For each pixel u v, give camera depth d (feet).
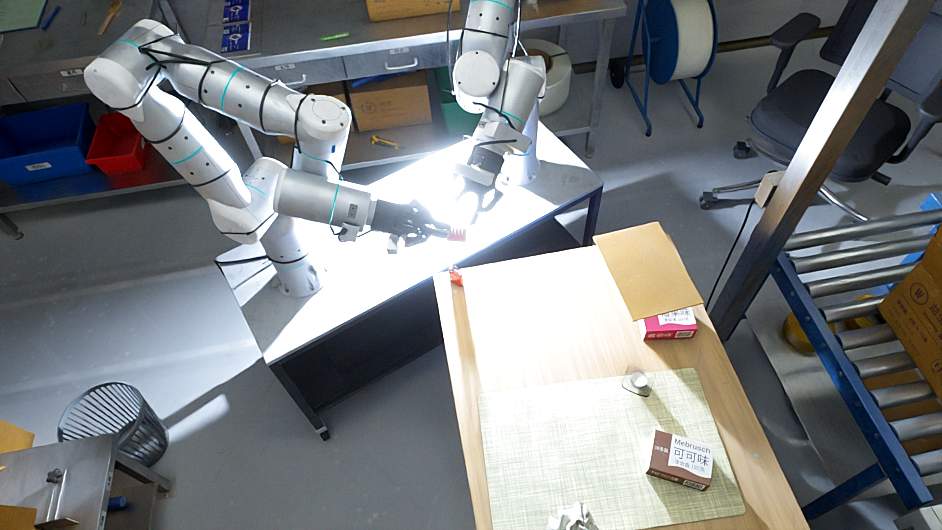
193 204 9.116
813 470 6.561
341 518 6.406
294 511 6.461
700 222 8.636
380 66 7.404
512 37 5.293
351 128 8.933
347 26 7.208
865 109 3.866
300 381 6.571
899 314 5.152
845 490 5.345
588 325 5.016
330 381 6.561
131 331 7.835
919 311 4.930
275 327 5.511
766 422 6.889
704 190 8.993
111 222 8.950
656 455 4.210
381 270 5.854
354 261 5.927
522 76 4.194
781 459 6.640
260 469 6.736
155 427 7.045
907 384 5.002
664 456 4.204
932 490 6.405
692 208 8.793
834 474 5.794
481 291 5.244
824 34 11.146
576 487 4.244
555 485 4.256
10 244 8.755
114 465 5.515
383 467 6.710
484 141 4.277
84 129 8.539
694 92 10.312
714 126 9.802
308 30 7.182
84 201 9.215
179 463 6.801
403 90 8.494
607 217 8.738
